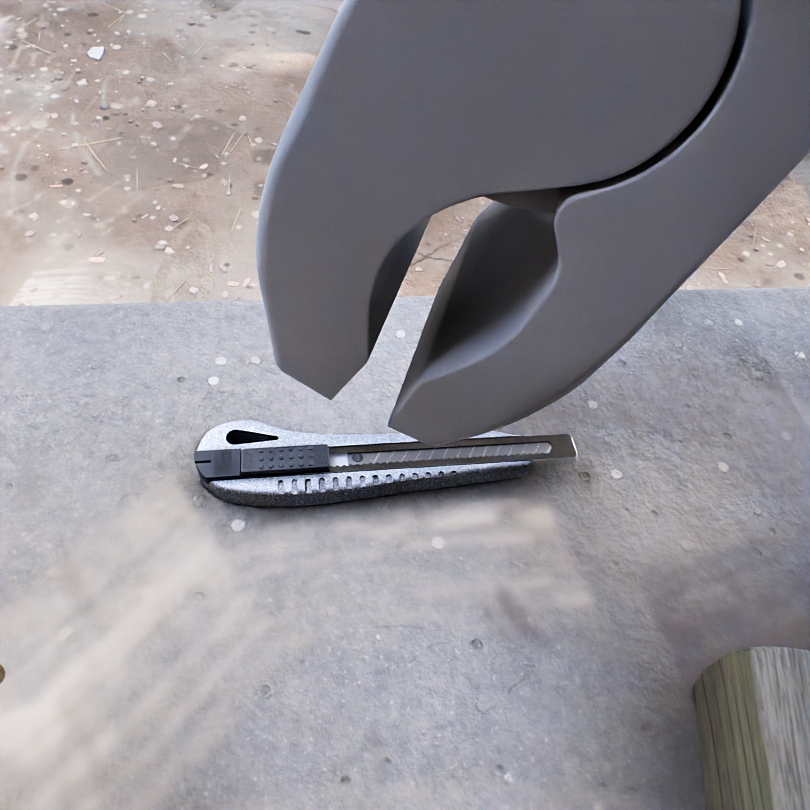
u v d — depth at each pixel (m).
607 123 0.094
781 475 0.259
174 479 0.233
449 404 0.149
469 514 0.235
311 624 0.207
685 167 0.095
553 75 0.091
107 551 0.215
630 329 0.117
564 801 0.185
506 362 0.131
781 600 0.227
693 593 0.226
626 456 0.257
